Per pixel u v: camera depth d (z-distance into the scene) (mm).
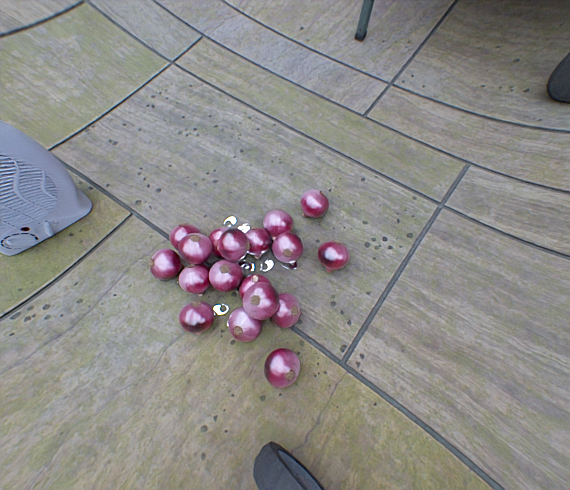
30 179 616
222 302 643
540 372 580
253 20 1037
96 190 772
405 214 719
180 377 585
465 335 603
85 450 550
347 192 750
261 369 587
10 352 620
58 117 869
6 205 629
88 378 592
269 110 872
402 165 778
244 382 578
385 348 596
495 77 877
